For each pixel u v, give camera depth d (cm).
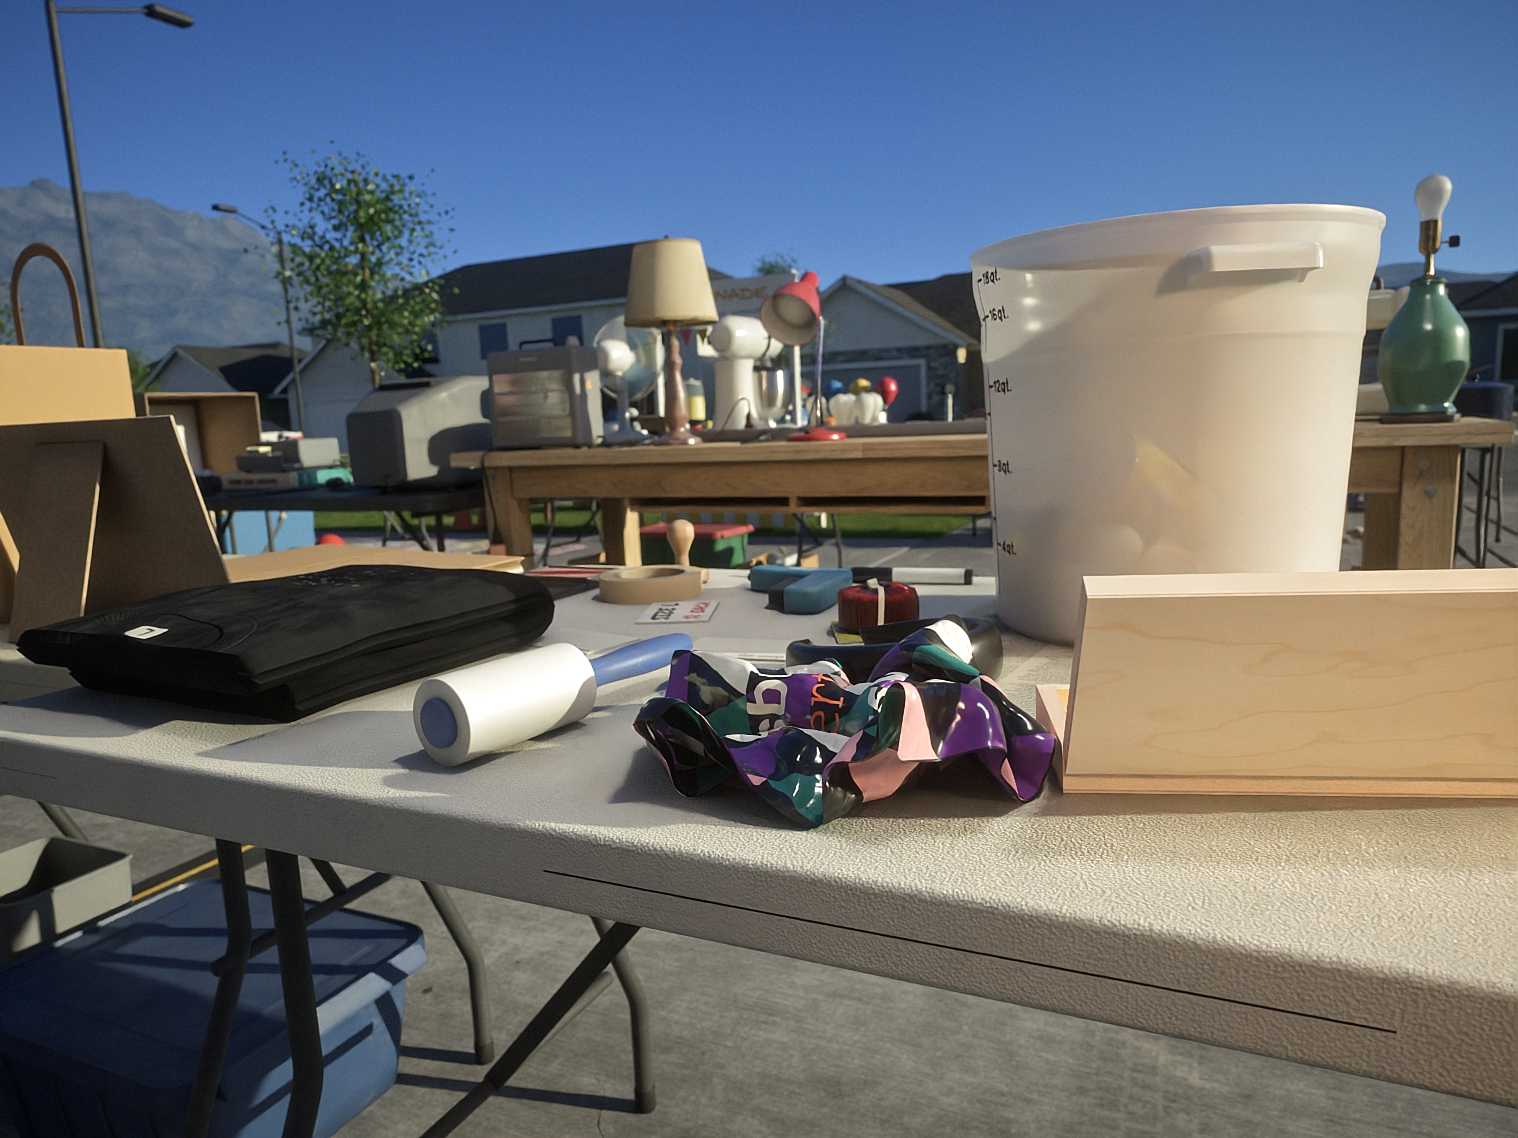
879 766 49.0
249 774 58.5
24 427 102.5
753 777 49.9
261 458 357.5
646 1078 137.7
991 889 40.7
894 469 236.5
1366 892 39.1
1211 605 41.8
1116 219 69.8
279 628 68.9
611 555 342.1
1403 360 189.8
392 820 53.3
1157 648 43.5
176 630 71.6
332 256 1057.7
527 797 52.9
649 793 52.7
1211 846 43.7
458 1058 152.5
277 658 64.9
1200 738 46.7
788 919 43.8
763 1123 135.6
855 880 42.3
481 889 51.4
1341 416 74.1
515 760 58.8
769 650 82.5
